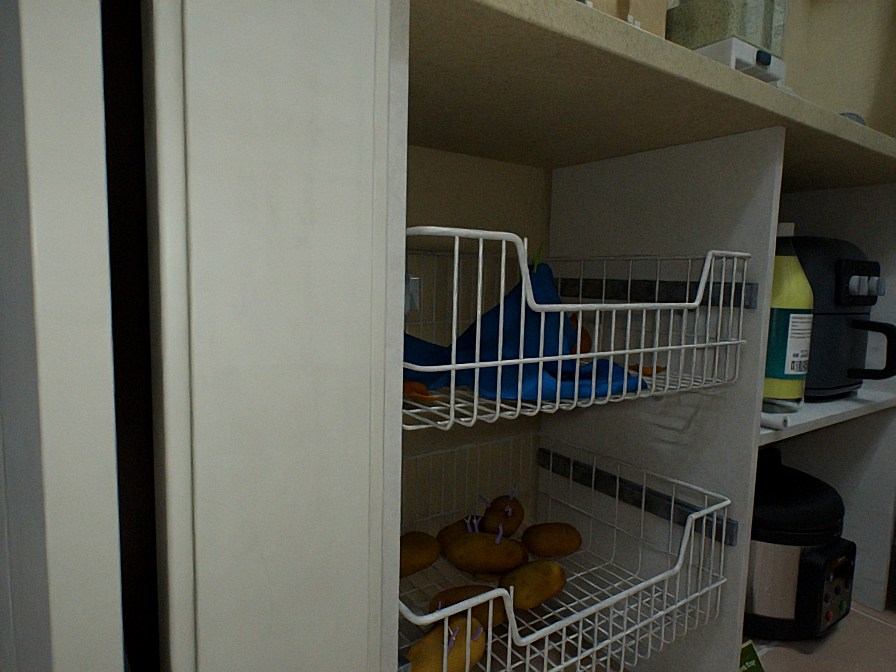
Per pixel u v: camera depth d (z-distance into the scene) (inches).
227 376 13.72
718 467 32.33
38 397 11.42
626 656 38.25
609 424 38.72
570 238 41.04
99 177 11.79
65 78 11.21
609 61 21.11
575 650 40.14
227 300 13.54
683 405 34.01
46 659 12.39
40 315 11.26
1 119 12.40
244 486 14.23
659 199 34.85
